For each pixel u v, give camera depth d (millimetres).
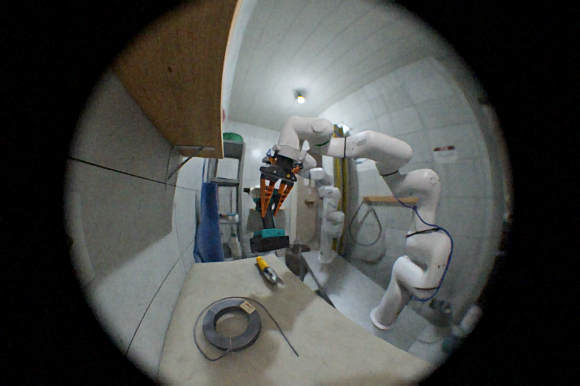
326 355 85
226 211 1673
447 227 286
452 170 247
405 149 172
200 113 145
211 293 248
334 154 323
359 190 1052
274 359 83
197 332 97
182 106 108
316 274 608
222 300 234
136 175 97
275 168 269
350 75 670
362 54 363
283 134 263
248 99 1168
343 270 615
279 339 136
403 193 234
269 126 1937
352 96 935
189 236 419
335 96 1065
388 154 199
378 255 802
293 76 820
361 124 936
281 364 72
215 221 687
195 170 516
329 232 738
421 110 346
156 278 118
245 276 389
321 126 215
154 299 79
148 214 142
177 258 258
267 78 840
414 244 176
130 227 79
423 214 169
